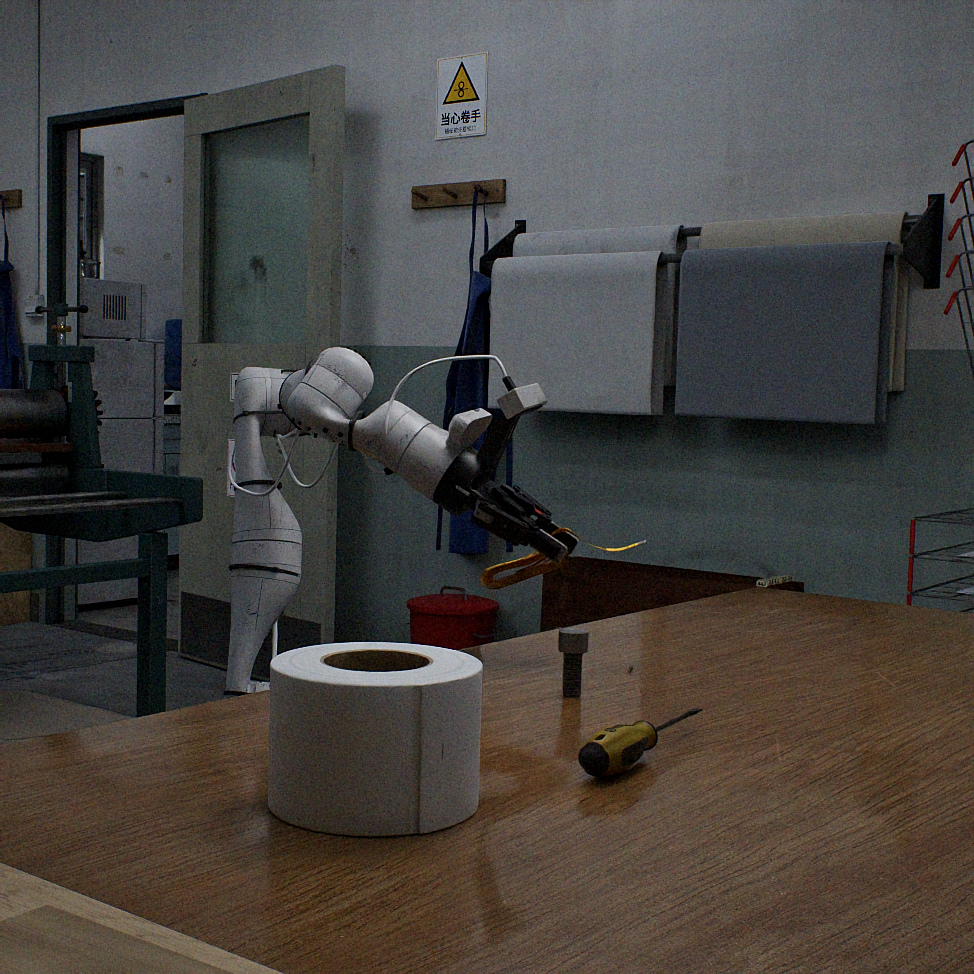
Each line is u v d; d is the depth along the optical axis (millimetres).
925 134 3428
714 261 3569
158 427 6252
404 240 4458
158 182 7770
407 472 1533
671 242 3757
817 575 3646
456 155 4316
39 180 5608
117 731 1203
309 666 982
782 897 852
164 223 7822
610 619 1855
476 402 4210
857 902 847
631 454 3976
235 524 1821
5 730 3216
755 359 3511
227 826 957
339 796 942
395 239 4481
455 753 966
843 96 3551
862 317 3336
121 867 872
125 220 7608
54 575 3056
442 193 4333
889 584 3529
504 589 4271
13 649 5167
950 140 3391
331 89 4342
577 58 4033
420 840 938
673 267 3757
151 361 6197
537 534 1494
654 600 3714
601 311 3785
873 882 883
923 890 872
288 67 4740
